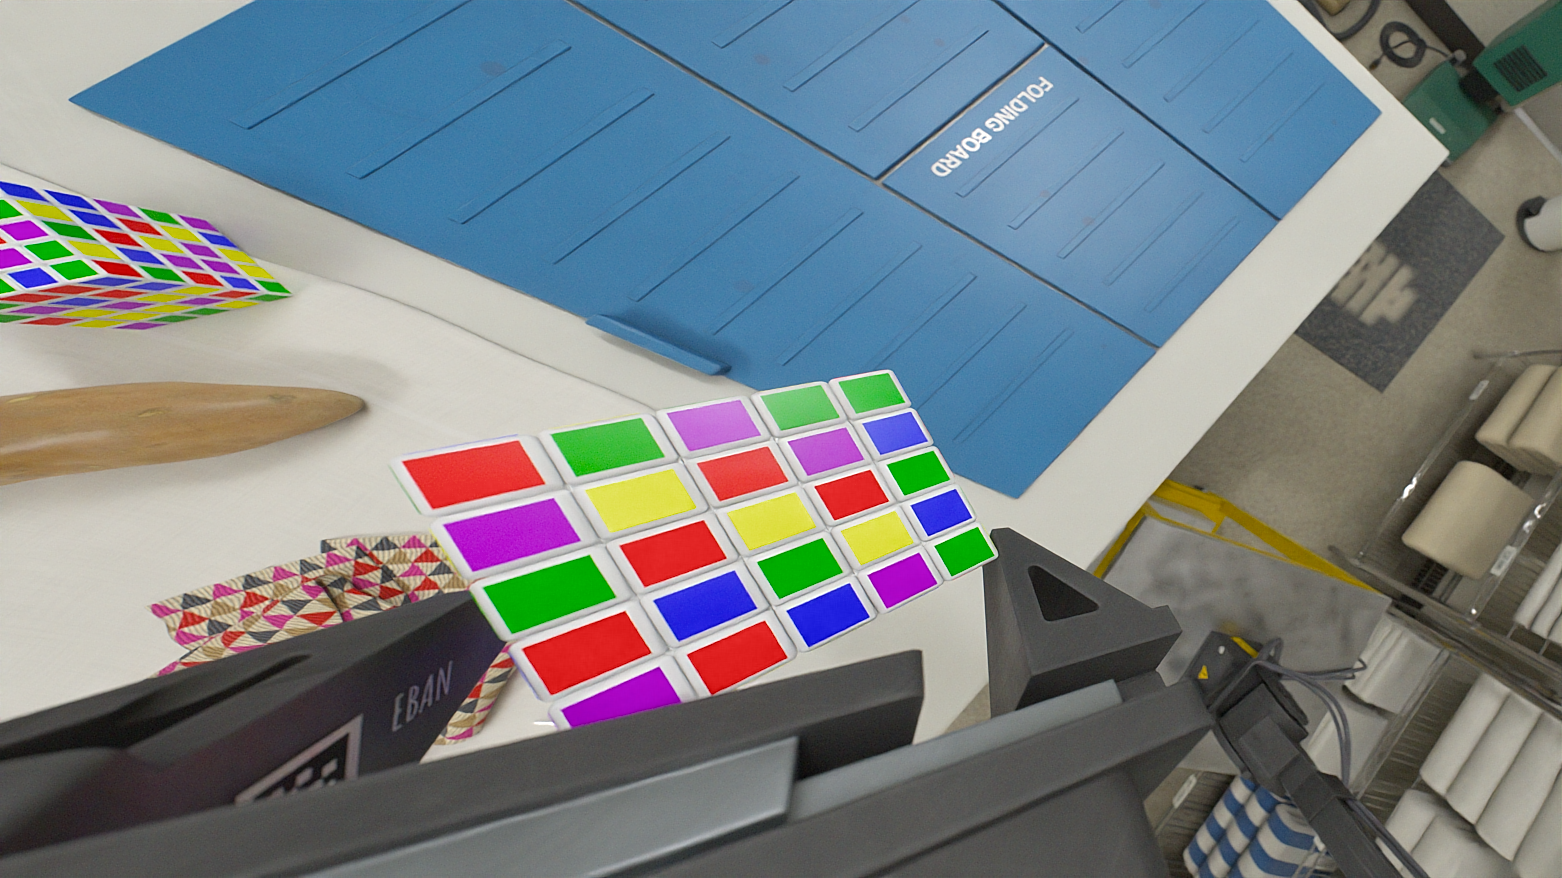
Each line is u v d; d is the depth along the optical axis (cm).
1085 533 45.4
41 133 25.1
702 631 7.7
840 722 5.3
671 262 33.5
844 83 36.6
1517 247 189.1
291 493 28.6
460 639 7.0
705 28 33.6
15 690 25.7
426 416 30.3
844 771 5.3
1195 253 47.2
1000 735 6.1
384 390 29.7
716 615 7.8
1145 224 45.3
